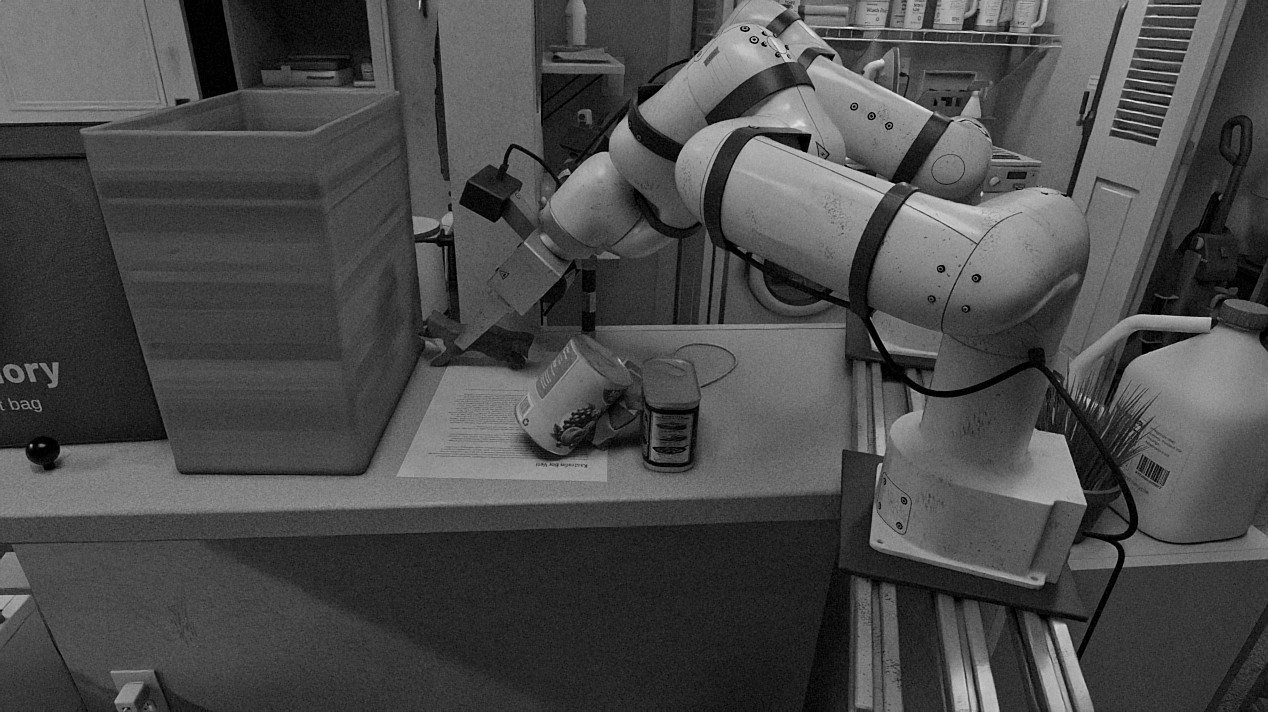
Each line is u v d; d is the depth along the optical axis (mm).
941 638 510
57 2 2060
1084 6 2808
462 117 903
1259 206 2615
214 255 611
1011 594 535
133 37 2118
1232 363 738
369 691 1191
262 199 591
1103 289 2498
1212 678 864
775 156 485
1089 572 762
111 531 665
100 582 1048
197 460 704
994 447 533
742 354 987
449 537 1059
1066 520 522
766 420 830
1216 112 2443
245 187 586
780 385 908
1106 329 2481
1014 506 522
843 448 780
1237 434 728
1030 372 505
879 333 936
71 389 725
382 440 775
